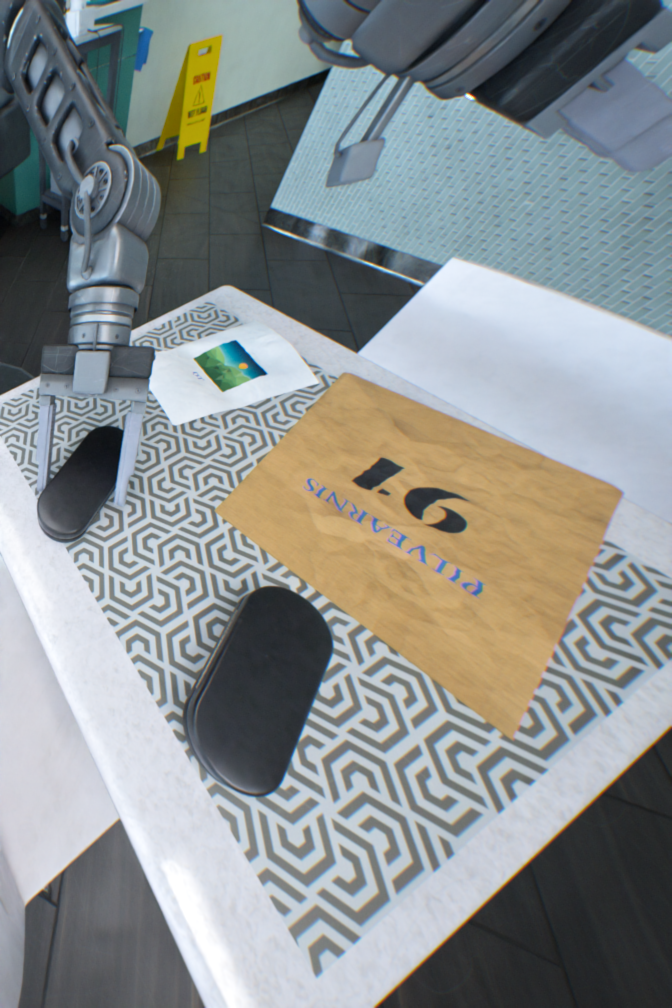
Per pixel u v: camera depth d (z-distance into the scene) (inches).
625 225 42.99
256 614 10.59
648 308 43.73
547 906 24.52
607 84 7.73
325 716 9.93
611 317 14.97
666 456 14.06
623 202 42.55
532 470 12.72
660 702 9.06
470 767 8.94
